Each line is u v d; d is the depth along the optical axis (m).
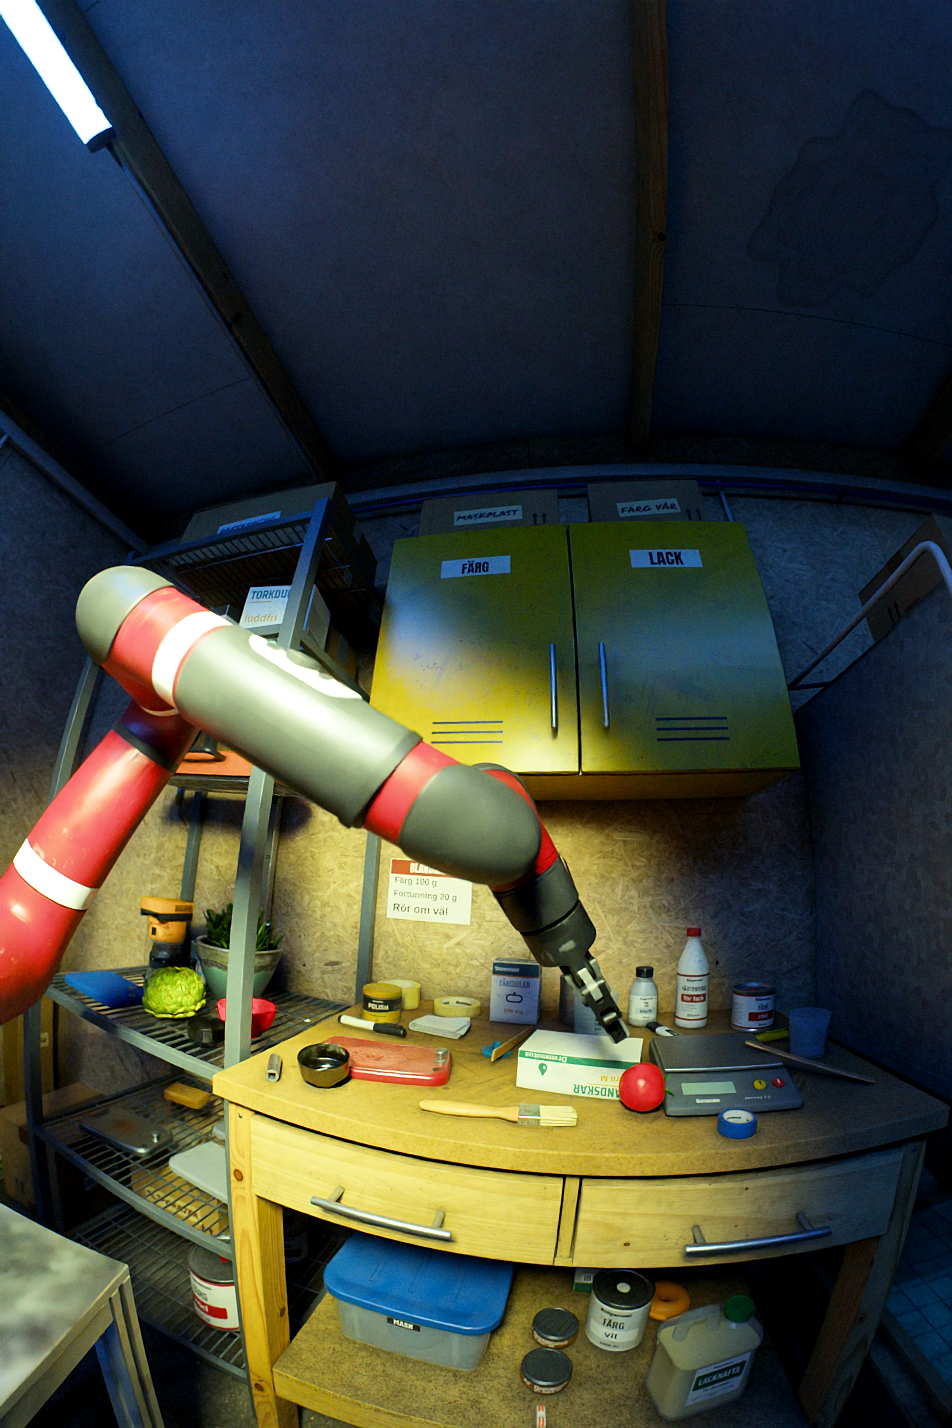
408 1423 0.234
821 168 0.461
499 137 0.575
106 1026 0.592
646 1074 0.446
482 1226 0.352
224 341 1.100
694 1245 0.273
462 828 0.312
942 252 0.502
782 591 1.128
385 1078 0.532
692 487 1.015
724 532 0.907
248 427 1.457
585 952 0.434
